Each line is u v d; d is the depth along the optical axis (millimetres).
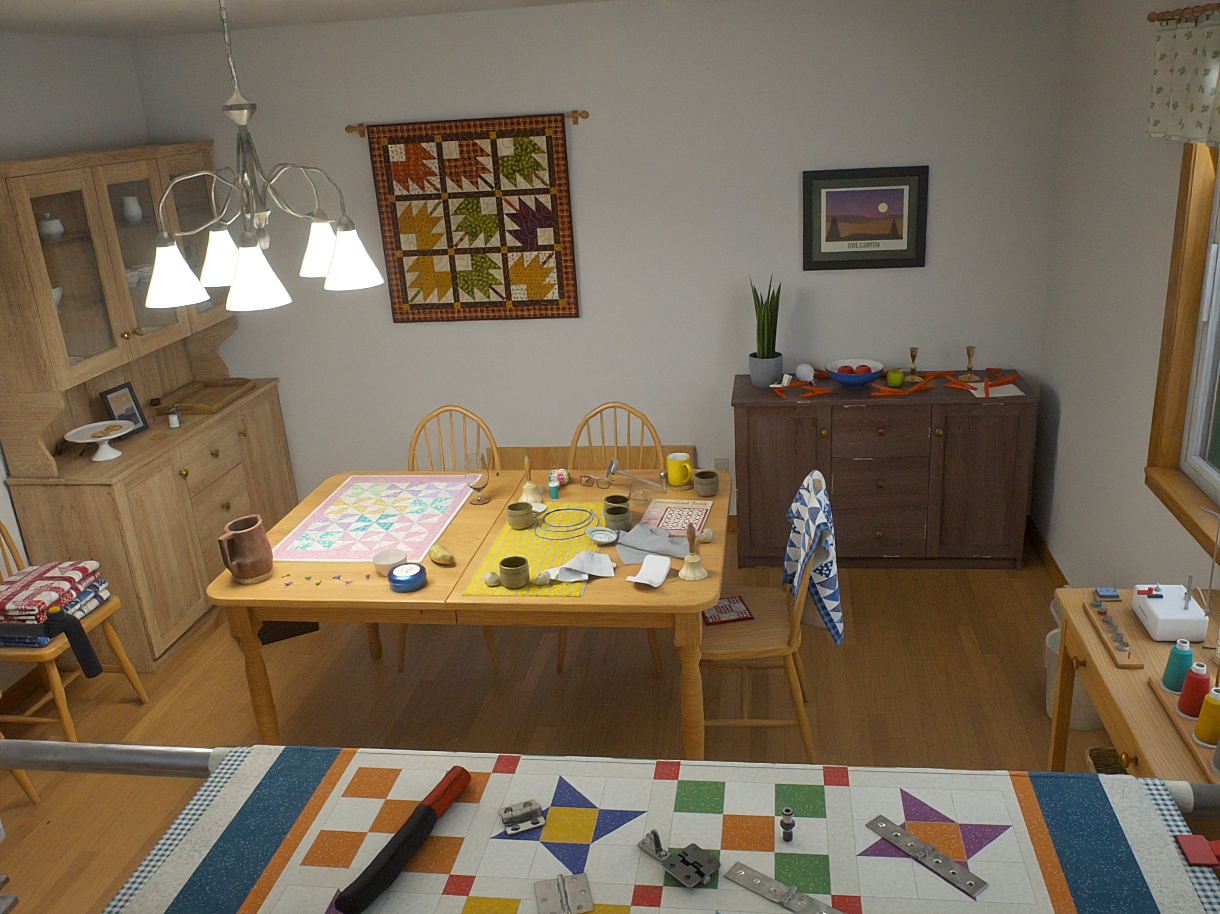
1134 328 3309
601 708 3606
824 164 4334
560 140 4402
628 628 4130
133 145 4574
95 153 3804
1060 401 4200
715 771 1696
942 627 3992
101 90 4354
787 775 1675
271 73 4512
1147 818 1527
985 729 3359
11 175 3380
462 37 4353
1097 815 1539
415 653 4039
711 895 1435
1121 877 1418
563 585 2859
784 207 4417
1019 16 4040
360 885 1431
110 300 3893
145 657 3973
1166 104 2835
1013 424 4173
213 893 1492
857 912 1390
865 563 4499
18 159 3739
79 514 3785
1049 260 4344
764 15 4165
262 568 2979
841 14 4125
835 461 4322
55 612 1716
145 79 4597
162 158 4231
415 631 4206
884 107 4224
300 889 1491
